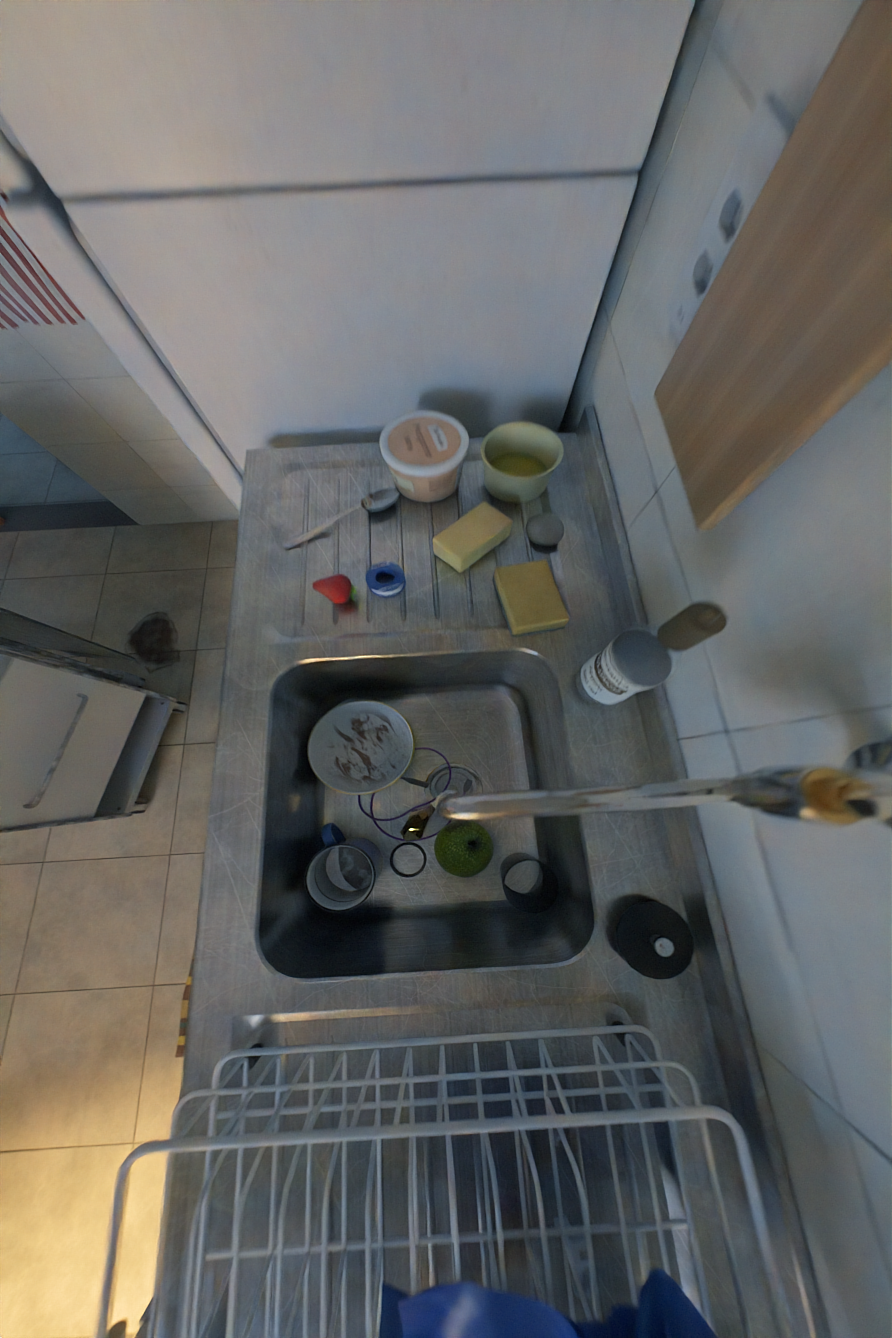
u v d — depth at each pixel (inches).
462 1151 13.92
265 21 11.28
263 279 17.02
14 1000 44.10
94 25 11.19
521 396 23.01
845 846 9.68
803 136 8.23
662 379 13.64
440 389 22.32
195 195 14.61
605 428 20.79
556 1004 15.18
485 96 12.74
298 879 19.55
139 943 45.65
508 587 19.27
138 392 42.44
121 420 45.50
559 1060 14.67
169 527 63.22
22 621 33.77
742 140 10.74
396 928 19.22
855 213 7.38
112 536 62.81
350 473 23.13
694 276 13.07
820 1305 11.43
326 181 14.36
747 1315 12.46
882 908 8.94
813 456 9.75
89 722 39.43
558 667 19.08
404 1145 13.98
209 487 56.38
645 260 16.12
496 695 24.57
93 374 40.36
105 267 16.36
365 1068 14.66
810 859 10.67
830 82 7.64
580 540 21.26
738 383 10.39
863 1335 10.17
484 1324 9.57
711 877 14.66
